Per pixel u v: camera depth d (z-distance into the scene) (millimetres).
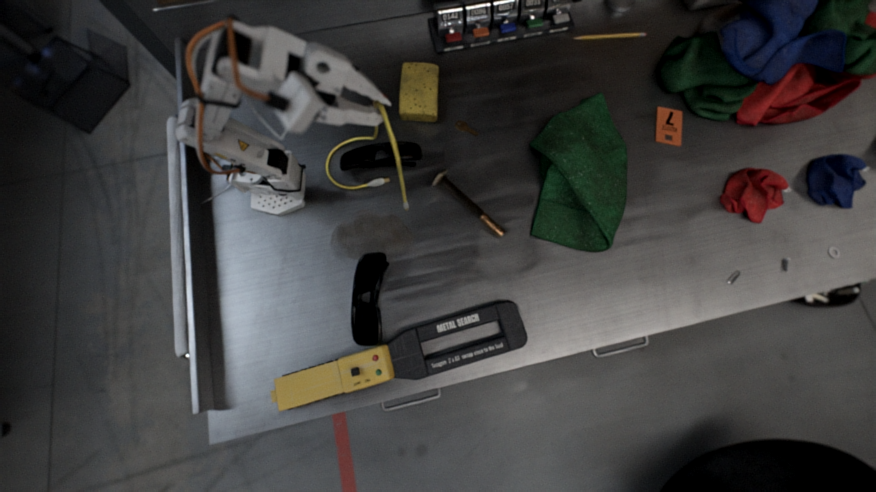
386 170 684
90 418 1335
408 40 765
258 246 641
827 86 717
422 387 583
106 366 1383
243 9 687
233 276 626
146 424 1333
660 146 708
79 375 1373
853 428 1372
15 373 1371
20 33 1783
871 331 1470
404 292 623
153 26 689
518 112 723
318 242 644
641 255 649
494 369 593
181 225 669
